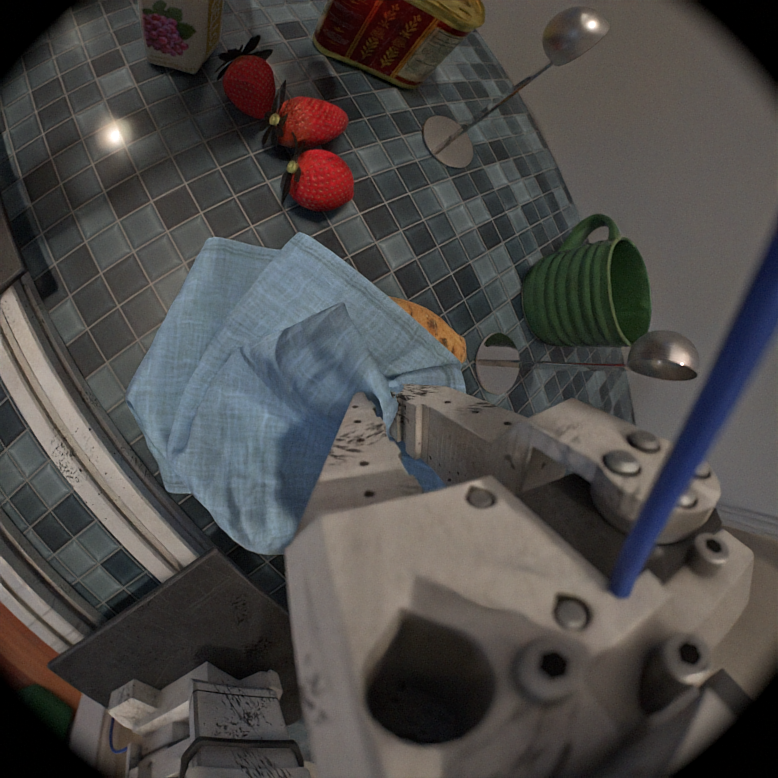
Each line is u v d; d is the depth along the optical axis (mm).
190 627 137
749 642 250
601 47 176
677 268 255
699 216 208
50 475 130
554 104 251
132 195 142
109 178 134
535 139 281
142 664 122
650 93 174
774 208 144
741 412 255
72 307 133
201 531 171
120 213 140
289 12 162
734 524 293
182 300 150
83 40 101
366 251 209
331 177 160
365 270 210
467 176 243
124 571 150
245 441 167
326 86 185
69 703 566
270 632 158
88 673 105
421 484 117
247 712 104
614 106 208
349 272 157
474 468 75
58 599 117
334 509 52
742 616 292
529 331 282
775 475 233
